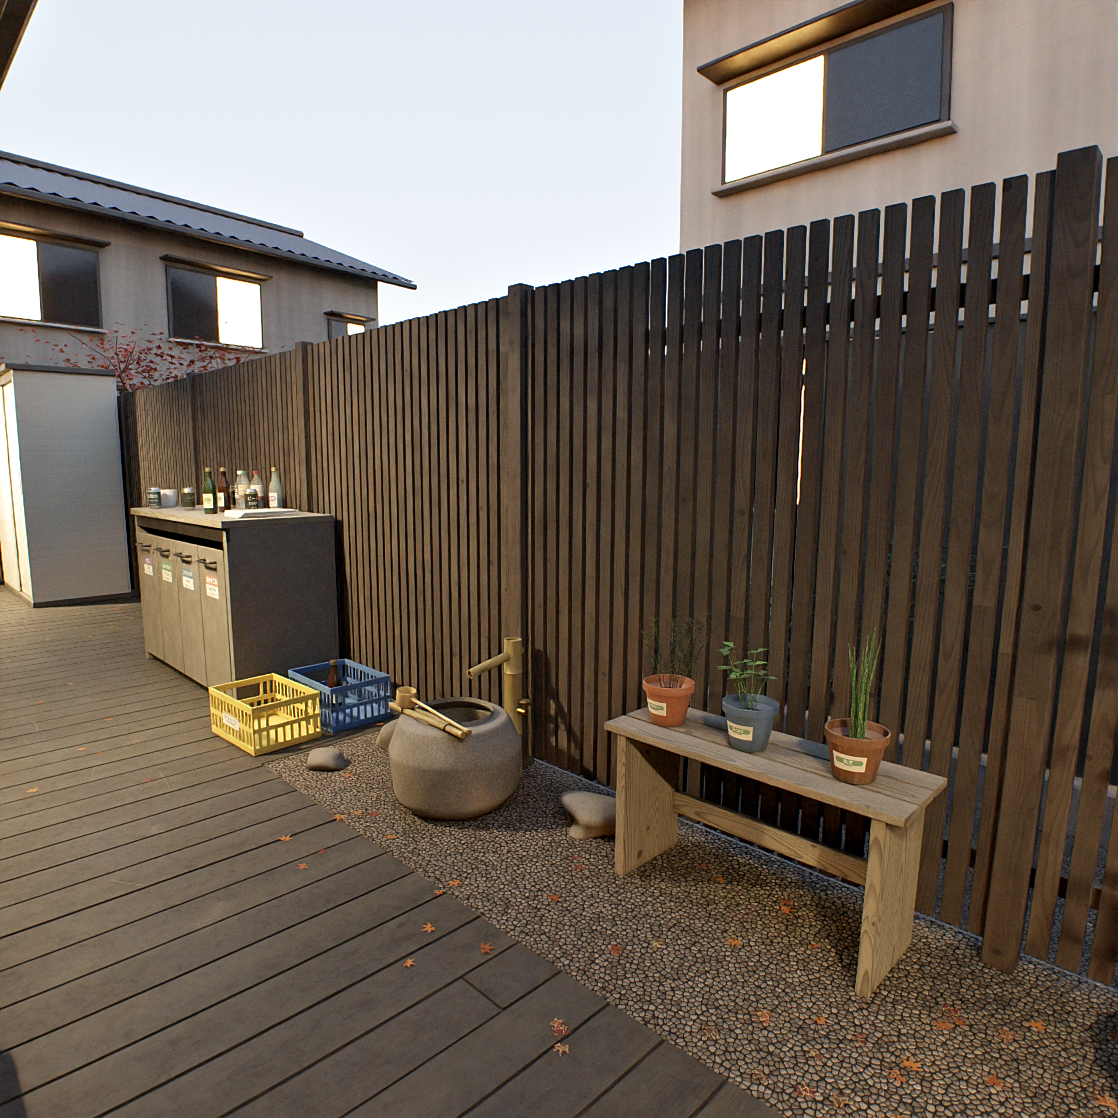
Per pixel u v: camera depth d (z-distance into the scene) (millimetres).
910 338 1643
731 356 1976
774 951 1697
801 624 1911
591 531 2408
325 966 1641
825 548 1843
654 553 2232
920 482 3293
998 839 1592
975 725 1628
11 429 5919
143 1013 1478
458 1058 1381
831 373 1784
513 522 2644
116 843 2165
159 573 3924
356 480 3443
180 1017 1471
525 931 1778
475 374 2751
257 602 3316
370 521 3387
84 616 5462
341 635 3718
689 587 2154
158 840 2190
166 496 4152
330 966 1641
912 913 1692
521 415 2564
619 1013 1502
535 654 2666
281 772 2702
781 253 1853
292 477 3917
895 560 1720
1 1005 1482
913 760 1734
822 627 1869
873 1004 1517
